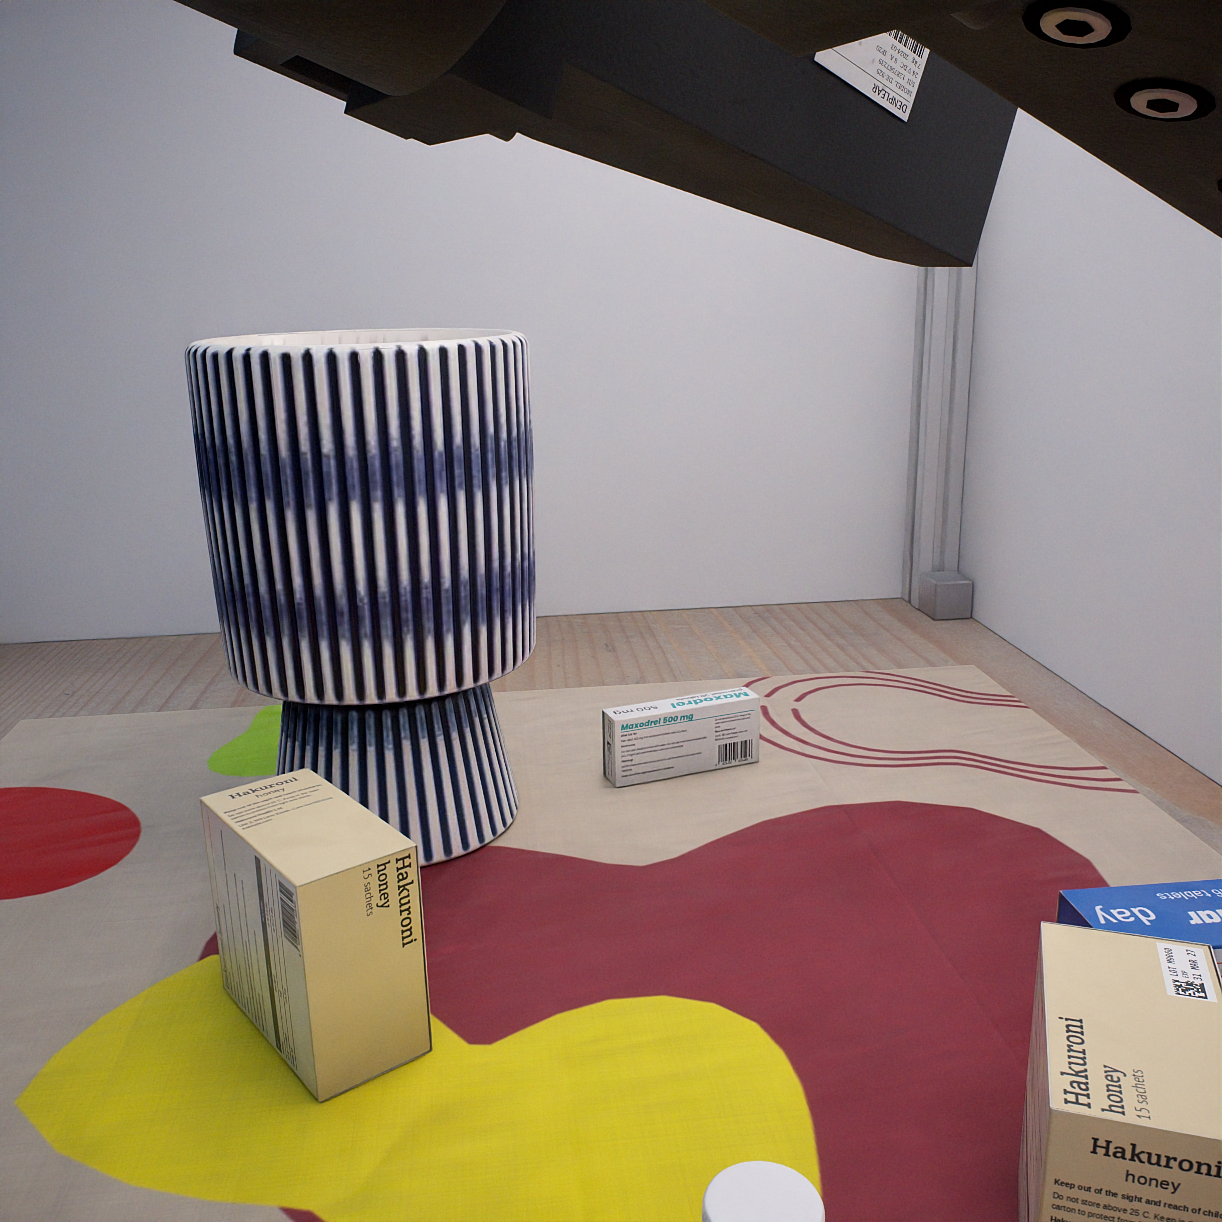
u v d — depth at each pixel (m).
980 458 1.043
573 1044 0.492
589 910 0.595
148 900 0.614
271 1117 0.453
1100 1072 0.316
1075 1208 0.308
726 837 0.669
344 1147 0.436
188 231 0.985
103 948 0.570
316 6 0.090
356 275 1.010
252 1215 0.406
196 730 0.845
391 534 0.571
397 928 0.465
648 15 0.136
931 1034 0.493
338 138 0.979
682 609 1.125
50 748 0.818
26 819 0.710
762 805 0.708
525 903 0.603
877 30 0.089
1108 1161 0.302
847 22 0.089
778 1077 0.469
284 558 0.576
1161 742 0.784
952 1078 0.466
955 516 1.089
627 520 1.096
